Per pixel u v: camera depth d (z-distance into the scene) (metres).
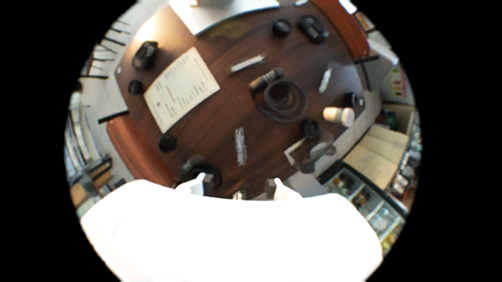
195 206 0.052
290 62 0.186
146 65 0.147
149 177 0.270
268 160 0.281
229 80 0.205
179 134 0.247
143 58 0.130
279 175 0.301
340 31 0.113
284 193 0.089
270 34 0.156
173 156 0.270
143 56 0.129
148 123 0.228
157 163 0.326
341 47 0.139
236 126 0.245
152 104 0.208
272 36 0.158
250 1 0.094
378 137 0.684
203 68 0.188
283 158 0.280
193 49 0.165
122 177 1.261
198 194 0.092
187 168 0.255
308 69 0.190
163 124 0.232
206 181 0.095
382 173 0.444
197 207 0.052
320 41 0.134
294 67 0.191
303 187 0.890
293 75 0.199
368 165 0.670
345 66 0.167
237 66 0.182
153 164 0.308
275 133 0.253
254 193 0.326
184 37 0.146
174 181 0.361
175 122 0.234
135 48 0.119
